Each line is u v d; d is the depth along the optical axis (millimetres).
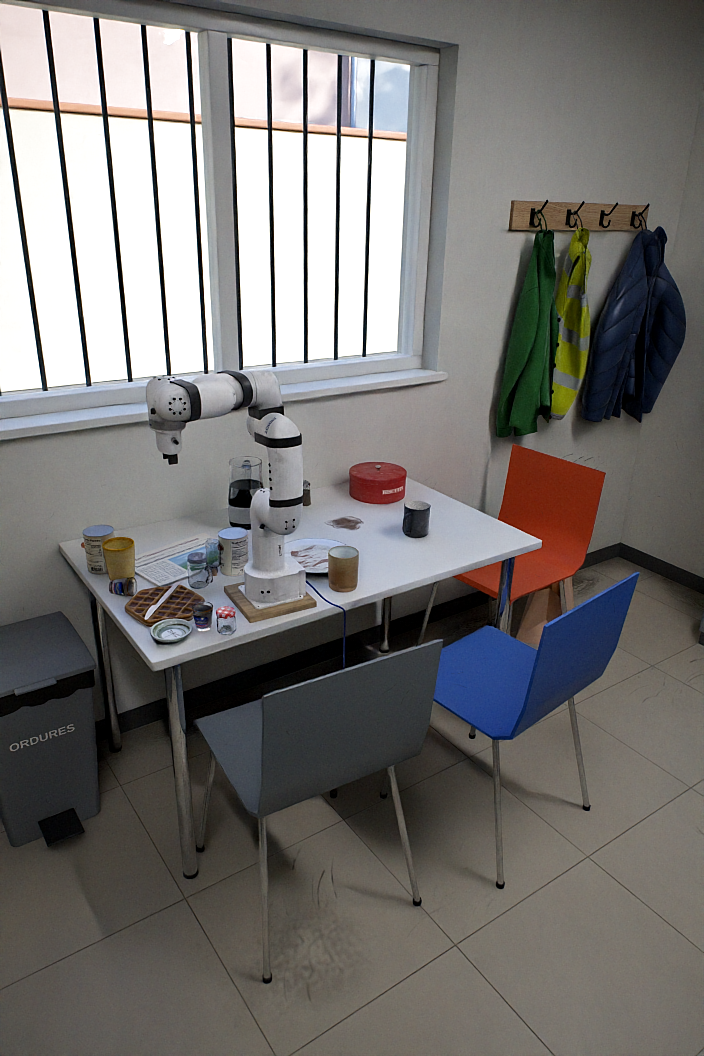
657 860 2141
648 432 3697
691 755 2558
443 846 2167
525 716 1845
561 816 2287
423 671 1651
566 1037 1677
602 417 3292
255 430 1710
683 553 3681
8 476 2079
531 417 2952
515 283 2913
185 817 1951
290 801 1638
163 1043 1641
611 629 1996
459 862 2116
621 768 2490
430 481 3020
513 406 2983
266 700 1441
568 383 3111
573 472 2794
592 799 2356
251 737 1883
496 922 1942
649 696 2862
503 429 3070
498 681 2139
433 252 2717
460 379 2922
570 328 3044
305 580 1916
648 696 2861
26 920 1908
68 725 2053
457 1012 1723
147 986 1758
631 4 2765
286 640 2873
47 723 2013
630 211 3117
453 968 1822
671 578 3758
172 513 2408
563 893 2030
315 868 2083
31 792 2070
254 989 1759
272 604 1877
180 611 1843
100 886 2009
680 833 2237
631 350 3199
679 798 2370
